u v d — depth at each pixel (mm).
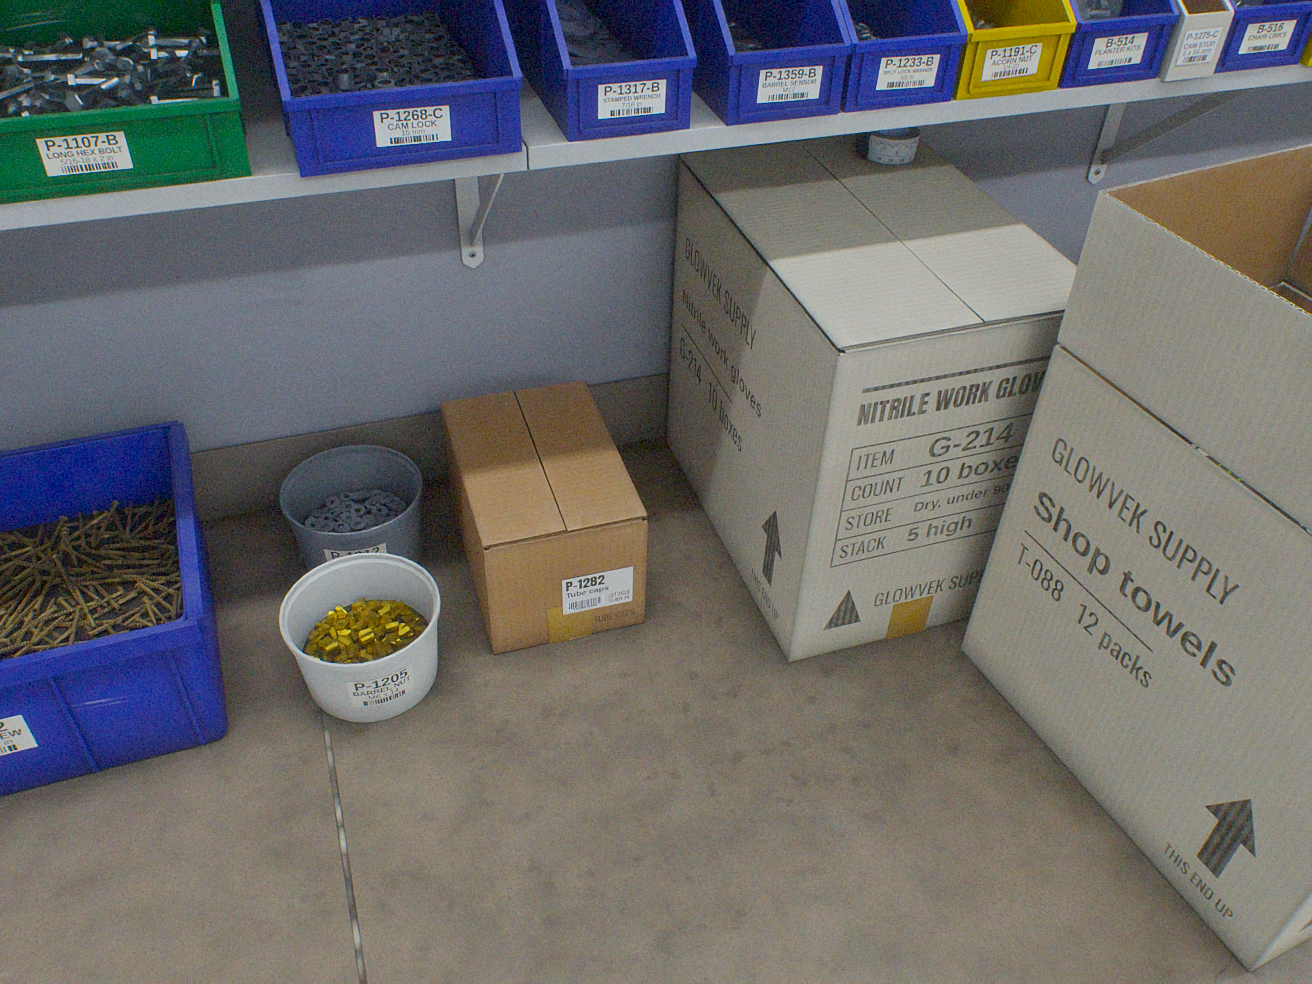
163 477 1232
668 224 1293
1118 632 985
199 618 994
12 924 951
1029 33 937
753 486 1195
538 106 922
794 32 971
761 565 1219
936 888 1003
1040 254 1071
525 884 994
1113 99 1012
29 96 862
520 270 1268
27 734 1005
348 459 1300
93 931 949
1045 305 1000
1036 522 1047
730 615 1249
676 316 1337
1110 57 983
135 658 996
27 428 1196
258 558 1294
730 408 1215
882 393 986
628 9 975
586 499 1148
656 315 1368
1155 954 963
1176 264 820
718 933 965
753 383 1137
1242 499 828
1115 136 1418
